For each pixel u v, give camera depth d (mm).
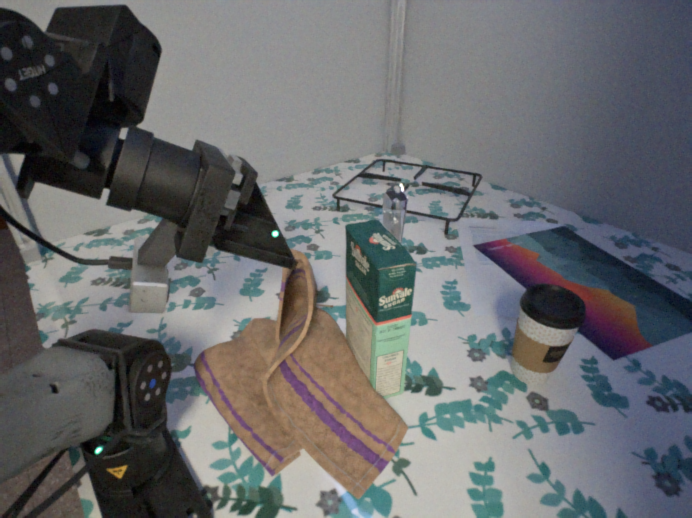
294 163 1032
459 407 447
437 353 517
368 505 360
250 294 624
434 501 362
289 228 802
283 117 961
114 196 282
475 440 413
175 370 496
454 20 923
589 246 734
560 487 370
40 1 616
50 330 557
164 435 402
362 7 968
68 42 247
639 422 426
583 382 473
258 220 352
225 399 435
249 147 939
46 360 287
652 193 729
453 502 361
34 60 205
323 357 476
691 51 622
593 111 762
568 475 380
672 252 716
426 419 435
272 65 892
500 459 395
